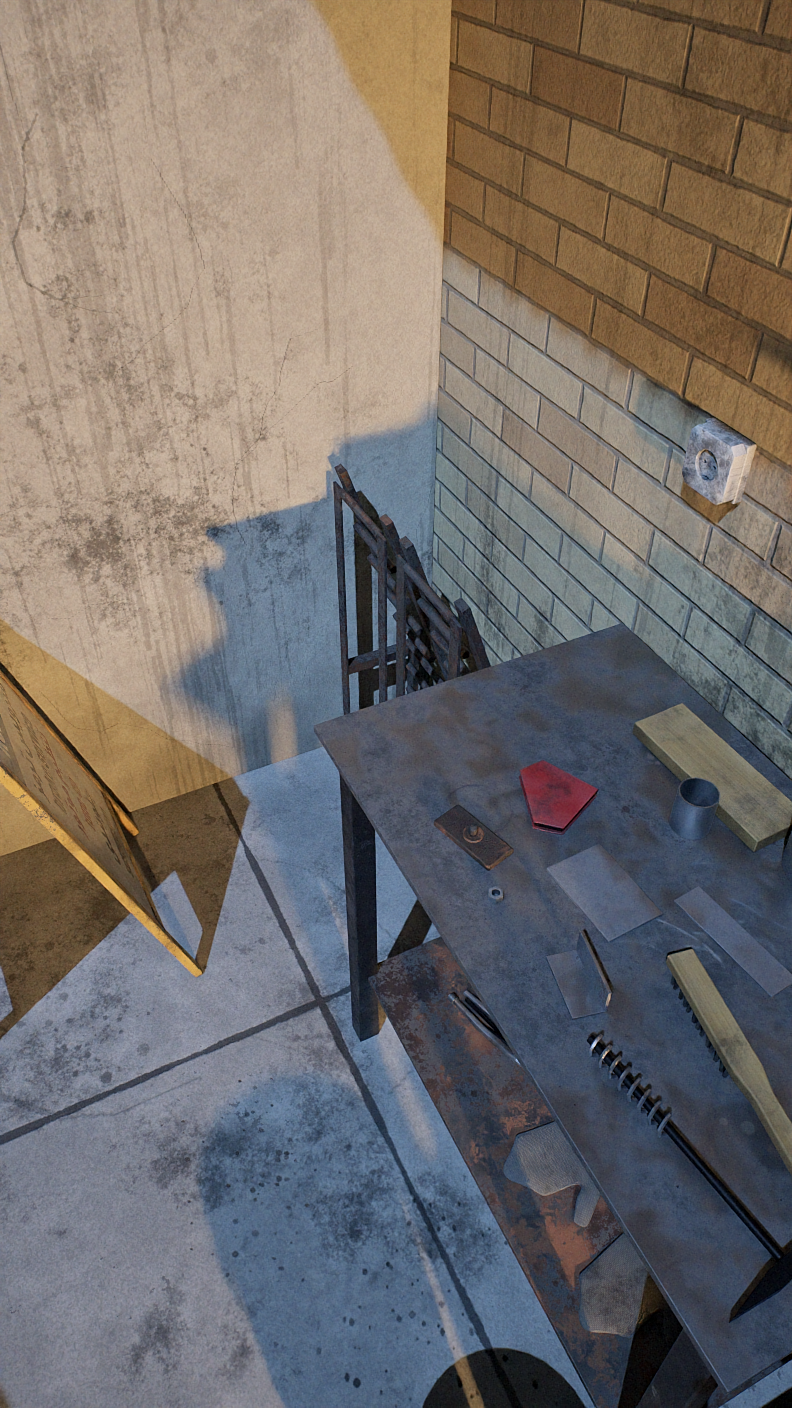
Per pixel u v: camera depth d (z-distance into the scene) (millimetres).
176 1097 1854
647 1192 955
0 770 1482
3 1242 1677
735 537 1359
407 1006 1751
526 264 1609
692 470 1342
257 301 1735
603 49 1313
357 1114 1829
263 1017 1971
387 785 1336
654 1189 957
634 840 1266
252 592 2118
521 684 1483
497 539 1976
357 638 2336
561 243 1511
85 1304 1609
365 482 2071
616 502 1580
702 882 1219
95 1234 1684
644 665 1513
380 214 1738
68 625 1969
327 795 2396
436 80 1643
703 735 1372
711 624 1460
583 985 1111
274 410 1878
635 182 1331
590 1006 1093
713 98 1175
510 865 1238
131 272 1616
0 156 1442
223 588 2078
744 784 1306
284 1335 1576
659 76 1239
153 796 2360
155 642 2087
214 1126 1814
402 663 1921
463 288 1807
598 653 1534
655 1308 1409
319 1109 1836
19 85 1402
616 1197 952
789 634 1322
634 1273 1440
